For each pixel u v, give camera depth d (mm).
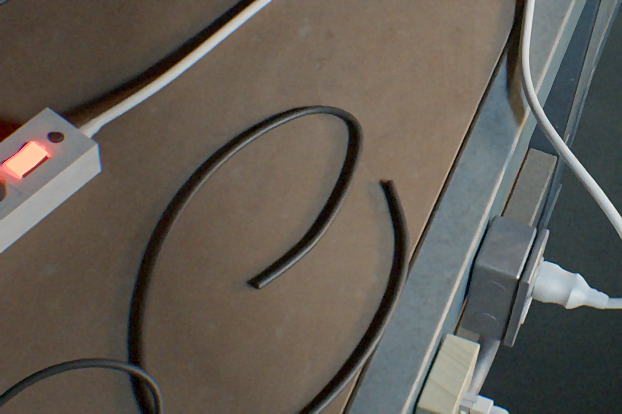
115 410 978
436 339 1057
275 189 1109
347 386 1018
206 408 990
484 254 1134
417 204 1122
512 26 1253
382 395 1019
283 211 1098
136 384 992
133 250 1056
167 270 1050
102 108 1128
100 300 1027
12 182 1035
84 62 1152
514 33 1249
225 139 1129
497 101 1199
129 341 1011
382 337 1047
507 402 2018
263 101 1158
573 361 2075
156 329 1020
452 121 1177
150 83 1134
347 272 1074
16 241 1044
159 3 1202
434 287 1080
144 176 1096
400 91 1188
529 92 1194
